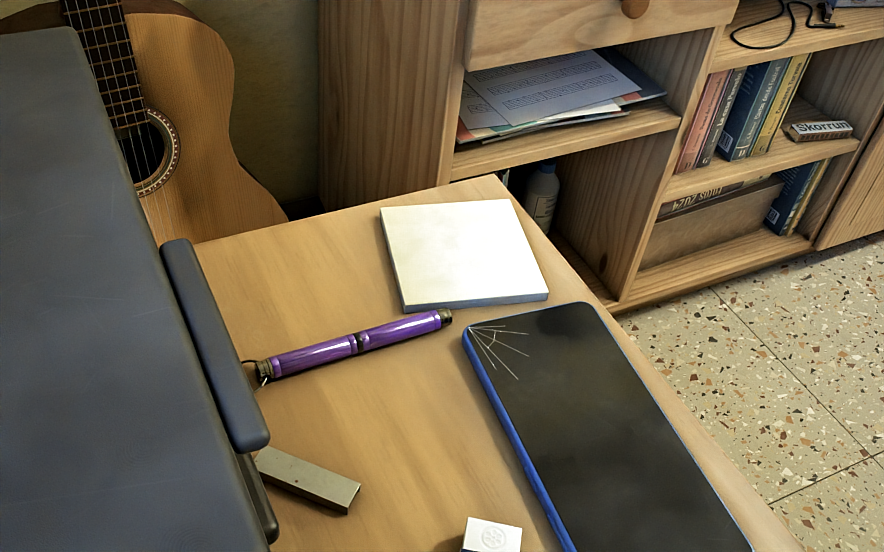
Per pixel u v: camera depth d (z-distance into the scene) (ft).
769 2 4.052
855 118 4.571
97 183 0.889
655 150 3.967
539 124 3.482
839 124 4.555
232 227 3.642
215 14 3.916
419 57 3.172
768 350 4.757
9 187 0.873
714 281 5.080
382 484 1.188
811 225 5.021
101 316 0.760
